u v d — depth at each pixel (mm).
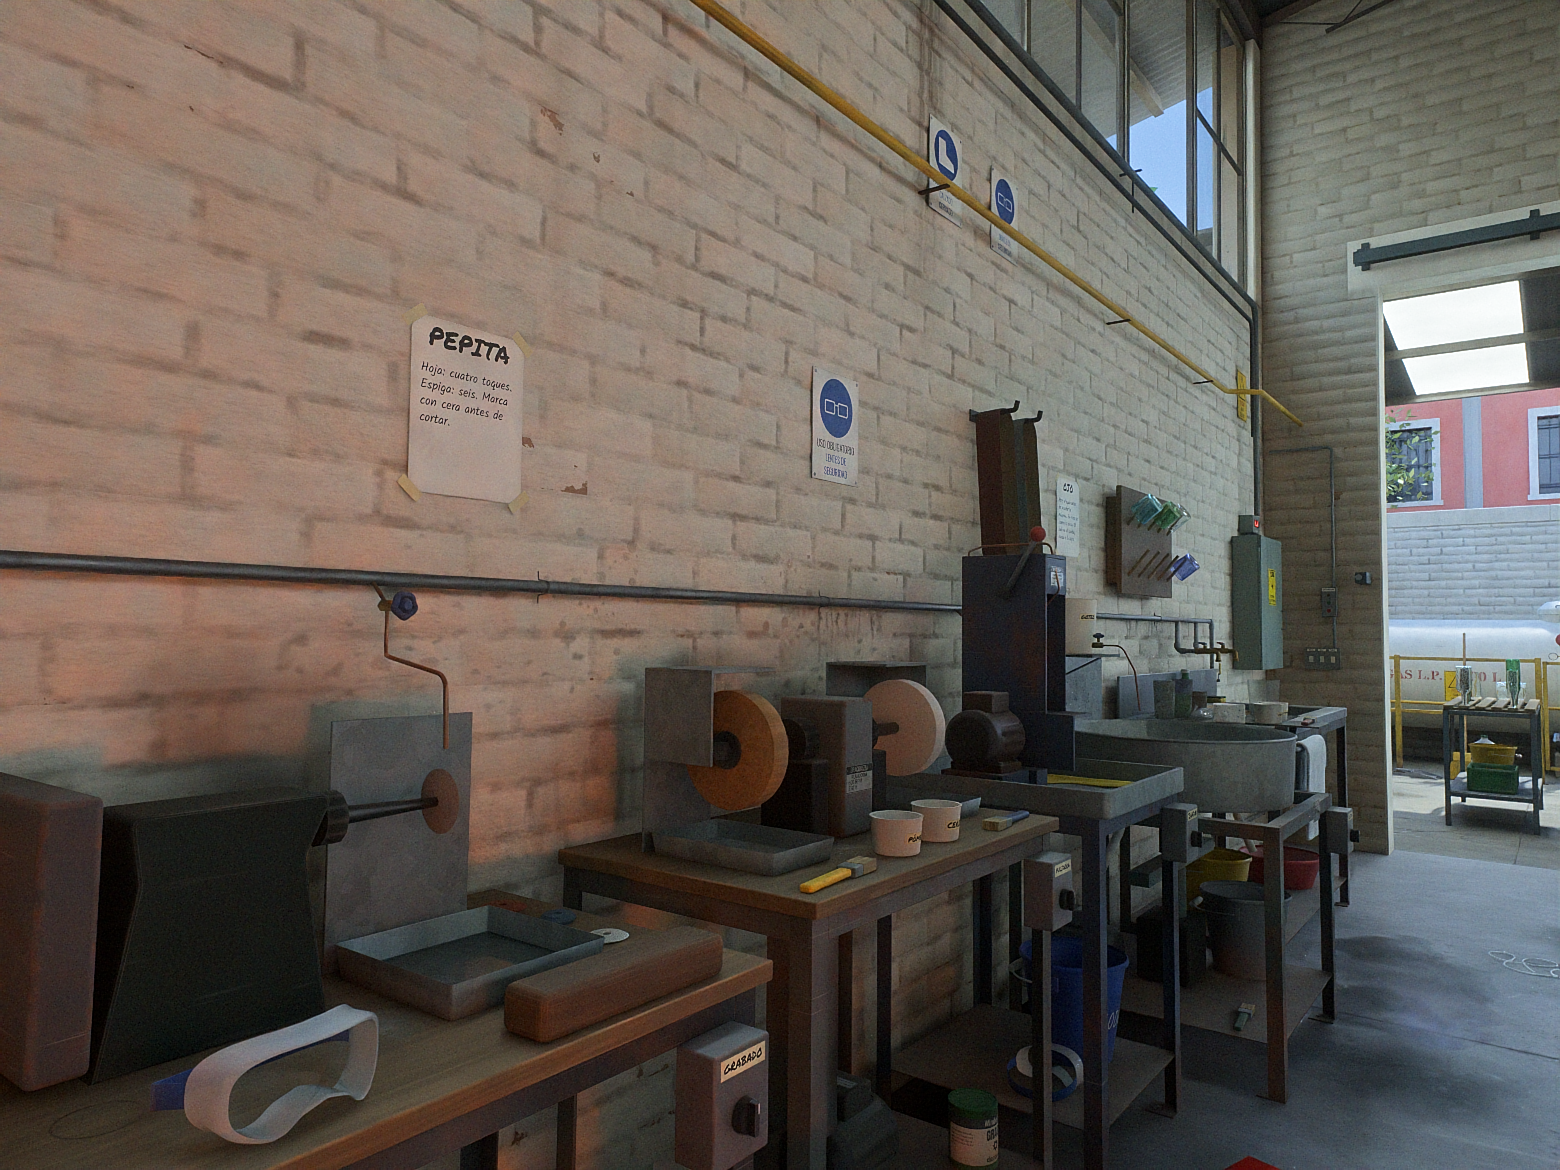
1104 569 4021
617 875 1654
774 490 2332
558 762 1807
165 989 981
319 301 1478
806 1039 1429
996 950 3174
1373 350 5866
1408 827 6545
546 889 1781
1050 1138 2063
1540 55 5476
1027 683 2554
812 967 1431
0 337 1182
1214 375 5370
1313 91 6127
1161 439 4620
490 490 1702
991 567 2628
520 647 1746
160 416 1309
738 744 1689
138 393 1290
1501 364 8469
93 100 1264
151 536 1295
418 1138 917
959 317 3073
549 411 1812
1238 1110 2617
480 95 1711
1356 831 3178
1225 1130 2511
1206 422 5230
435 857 1350
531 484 1780
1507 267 5569
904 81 2850
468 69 1698
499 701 1711
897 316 2783
